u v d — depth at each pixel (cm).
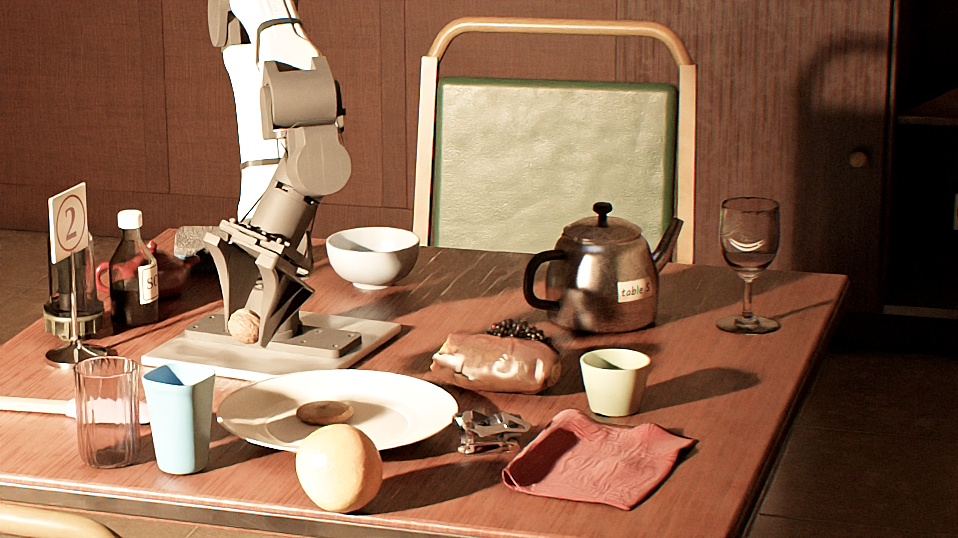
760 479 237.9
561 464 240.4
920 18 509.9
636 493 232.3
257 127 271.7
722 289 293.6
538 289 296.9
